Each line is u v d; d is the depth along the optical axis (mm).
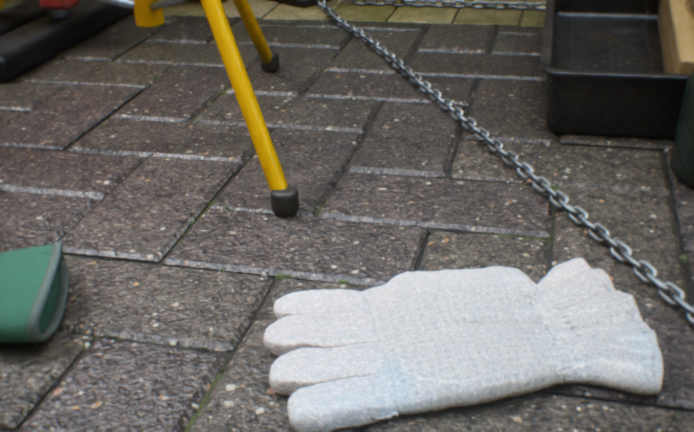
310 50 1196
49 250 635
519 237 710
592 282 597
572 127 883
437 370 515
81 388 548
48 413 528
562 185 793
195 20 1363
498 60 1127
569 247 684
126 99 1041
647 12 1269
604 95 858
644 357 522
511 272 605
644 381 511
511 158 815
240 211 760
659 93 845
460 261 674
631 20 1258
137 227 740
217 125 953
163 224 743
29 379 558
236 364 564
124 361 572
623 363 522
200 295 641
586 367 526
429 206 760
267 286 653
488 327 547
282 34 1273
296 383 521
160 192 801
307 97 1025
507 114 951
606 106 863
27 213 771
